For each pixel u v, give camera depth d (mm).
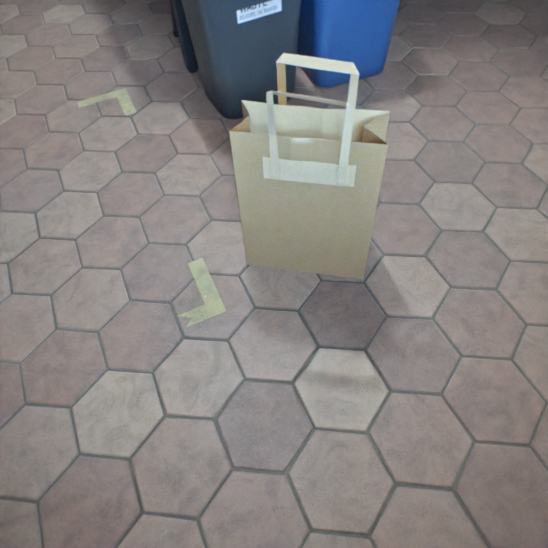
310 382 863
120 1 1832
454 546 700
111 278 1028
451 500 737
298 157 775
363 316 941
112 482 776
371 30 1306
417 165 1200
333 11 1219
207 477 774
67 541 728
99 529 736
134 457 798
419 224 1078
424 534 711
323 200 840
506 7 1658
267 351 905
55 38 1682
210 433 817
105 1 1839
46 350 930
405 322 928
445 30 1589
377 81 1426
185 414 839
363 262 951
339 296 972
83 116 1391
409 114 1322
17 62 1595
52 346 934
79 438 823
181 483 770
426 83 1407
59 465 797
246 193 864
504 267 996
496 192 1127
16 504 763
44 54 1618
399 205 1117
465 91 1377
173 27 1624
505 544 698
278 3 1132
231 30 1126
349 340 911
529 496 735
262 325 940
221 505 748
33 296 1009
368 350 896
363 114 789
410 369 869
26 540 731
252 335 928
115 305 985
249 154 792
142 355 913
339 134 832
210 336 931
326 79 1388
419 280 986
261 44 1195
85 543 725
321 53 1321
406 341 904
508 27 1576
